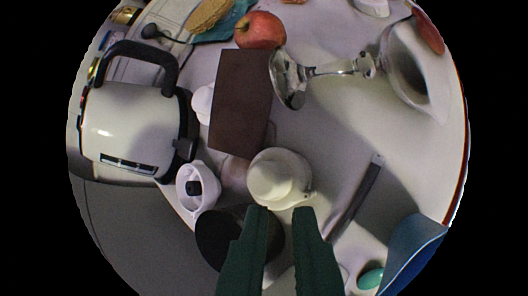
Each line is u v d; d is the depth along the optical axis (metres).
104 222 0.151
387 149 0.139
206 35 0.275
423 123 0.118
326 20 0.183
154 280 0.127
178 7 0.277
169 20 0.283
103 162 0.155
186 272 0.198
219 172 0.233
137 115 0.185
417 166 0.118
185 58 0.333
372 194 0.140
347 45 0.168
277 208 0.159
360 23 0.159
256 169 0.152
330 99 0.173
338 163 0.162
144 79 0.310
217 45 0.280
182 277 0.179
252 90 0.187
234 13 0.252
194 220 0.251
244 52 0.182
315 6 0.193
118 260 0.095
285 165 0.160
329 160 0.167
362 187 0.141
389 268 0.060
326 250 0.060
